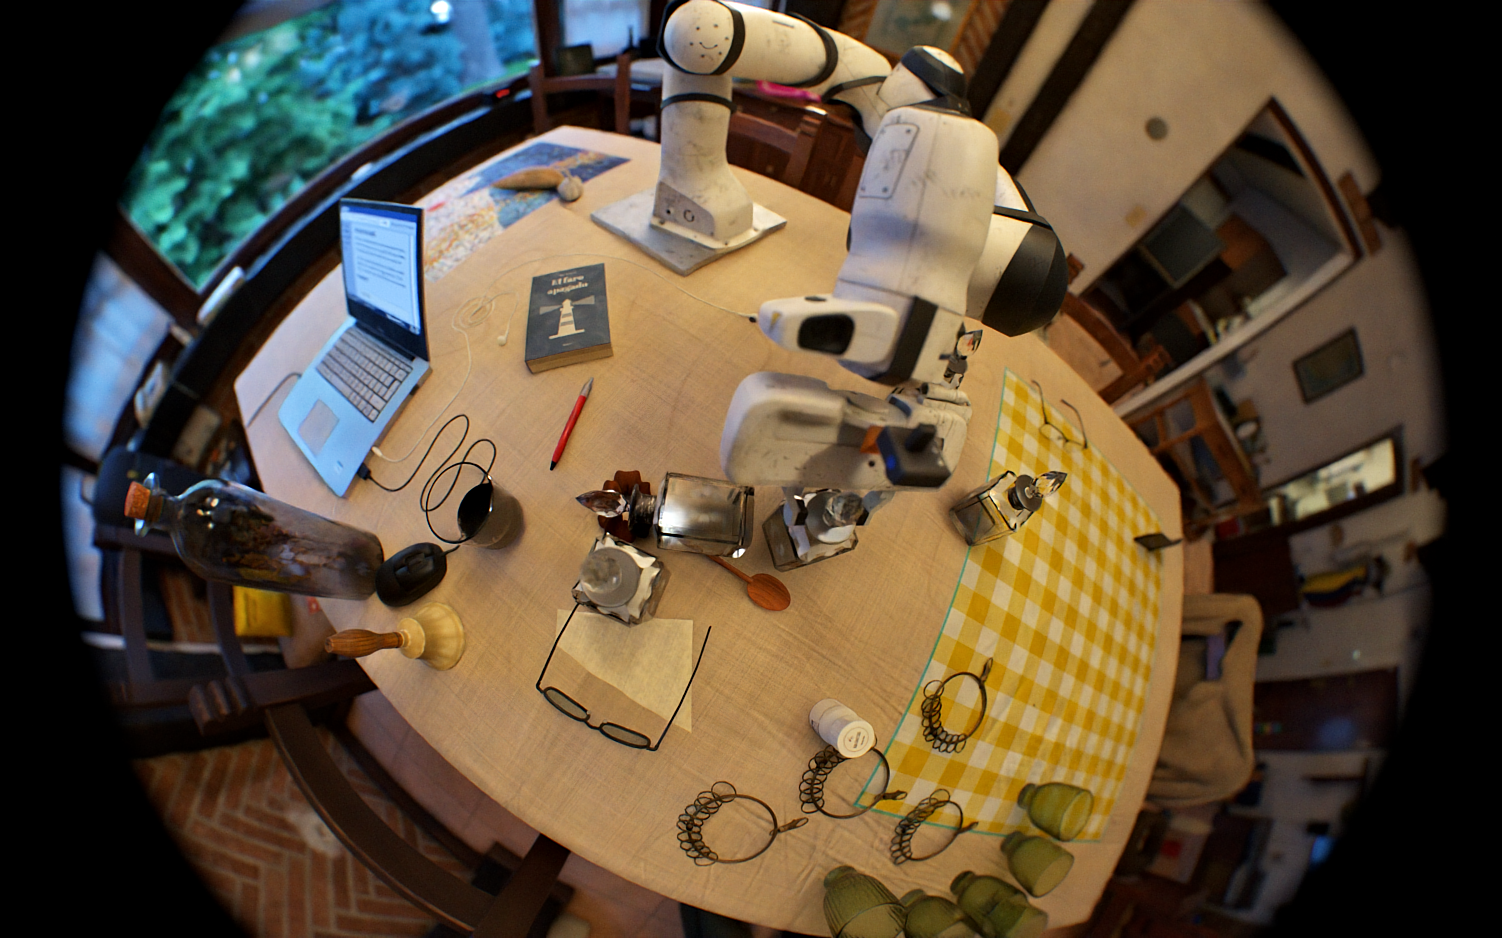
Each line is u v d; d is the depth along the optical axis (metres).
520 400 0.406
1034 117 0.857
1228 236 1.240
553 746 0.275
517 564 0.338
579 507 0.375
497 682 0.287
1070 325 2.245
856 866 0.264
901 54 0.933
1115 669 0.409
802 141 0.651
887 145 0.142
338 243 0.700
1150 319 2.406
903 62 0.272
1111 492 0.554
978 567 0.433
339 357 0.353
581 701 0.301
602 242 0.535
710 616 0.360
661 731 0.305
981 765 0.330
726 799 0.286
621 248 0.535
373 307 0.350
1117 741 0.356
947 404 0.256
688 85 0.345
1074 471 0.544
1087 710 0.375
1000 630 0.405
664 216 0.538
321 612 0.428
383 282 0.318
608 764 0.280
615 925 0.556
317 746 0.144
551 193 0.579
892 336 0.181
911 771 0.321
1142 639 0.442
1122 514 0.541
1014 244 0.188
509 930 0.116
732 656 0.348
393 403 0.353
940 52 0.242
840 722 0.279
